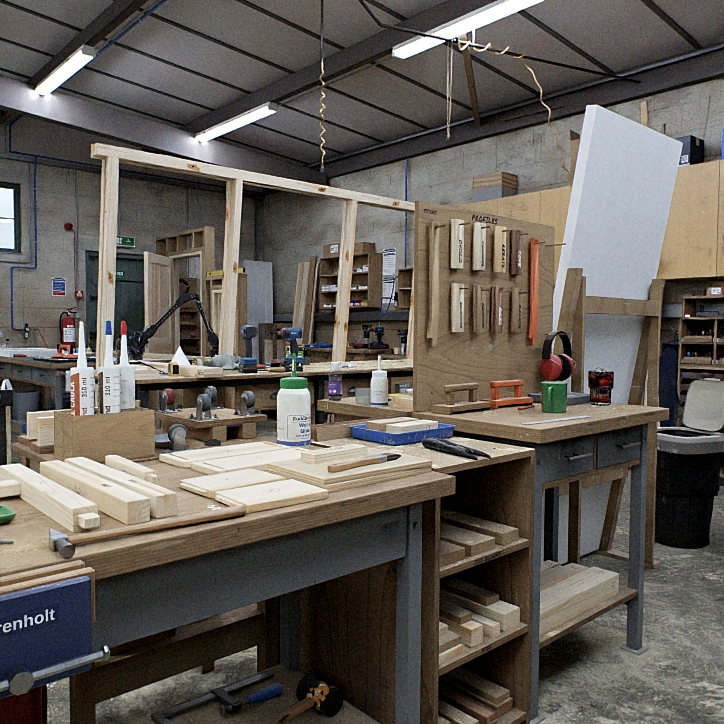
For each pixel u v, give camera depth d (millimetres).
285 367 3684
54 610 823
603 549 3357
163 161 3780
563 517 3066
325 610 1834
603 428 2015
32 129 7672
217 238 9299
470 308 2299
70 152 7958
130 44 5773
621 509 4211
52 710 1955
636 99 5605
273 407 3668
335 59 5666
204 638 1763
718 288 4887
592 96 5894
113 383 1567
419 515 1444
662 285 3124
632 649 2341
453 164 7093
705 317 4899
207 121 7292
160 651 1681
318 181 8469
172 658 1704
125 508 1066
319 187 4518
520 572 1804
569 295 2647
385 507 1305
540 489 1892
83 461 1381
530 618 1795
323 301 8518
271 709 1578
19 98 6147
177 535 1015
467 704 1766
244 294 7308
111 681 1600
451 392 2117
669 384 5040
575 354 2684
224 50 5774
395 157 7627
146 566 982
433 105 6692
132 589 1030
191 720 1532
